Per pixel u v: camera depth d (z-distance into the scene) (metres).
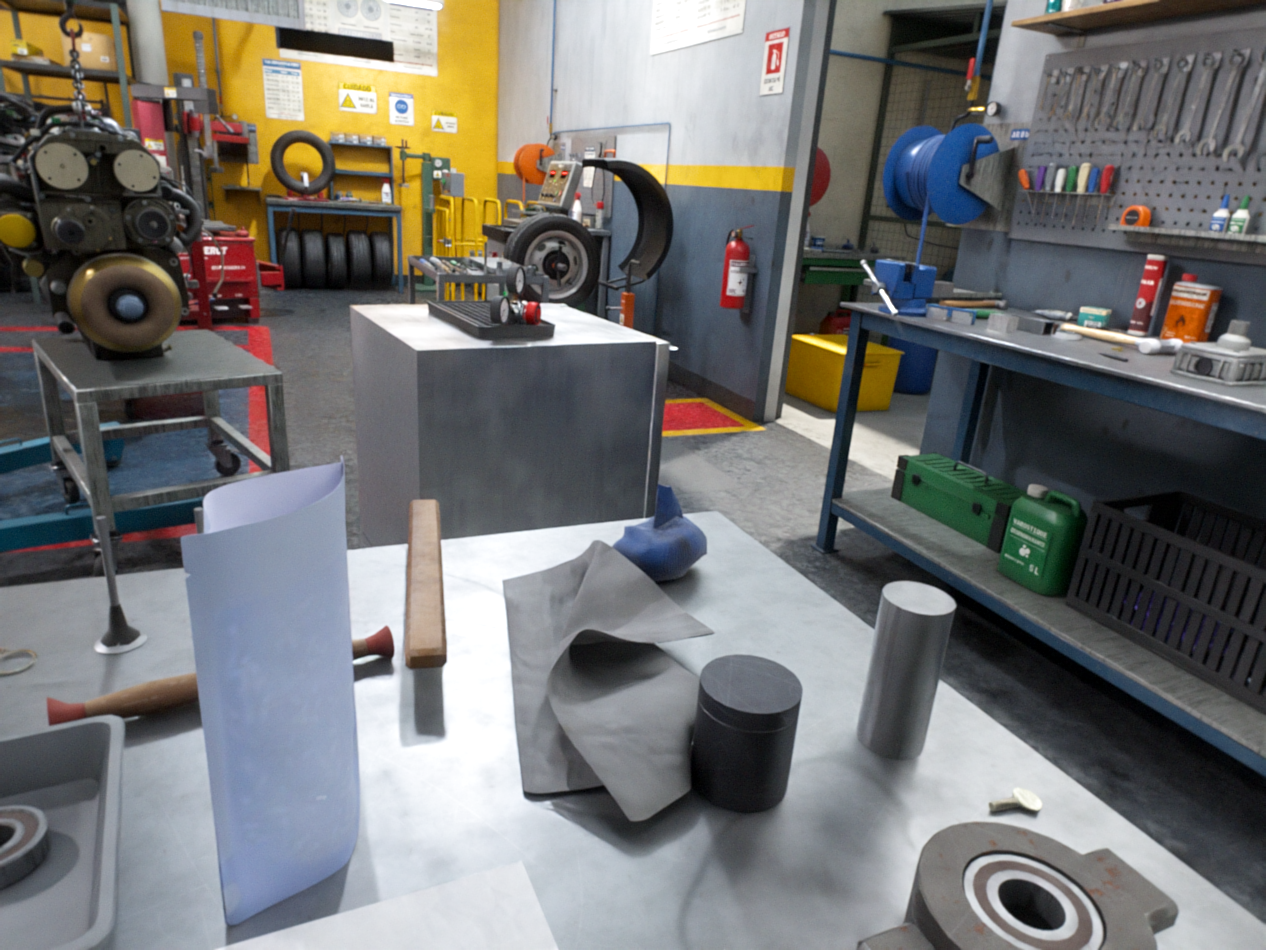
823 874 0.440
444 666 0.600
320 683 0.393
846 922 0.412
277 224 8.336
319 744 0.397
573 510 2.054
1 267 4.024
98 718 0.465
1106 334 2.292
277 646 0.367
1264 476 2.270
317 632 0.387
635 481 2.127
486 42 8.569
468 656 0.614
